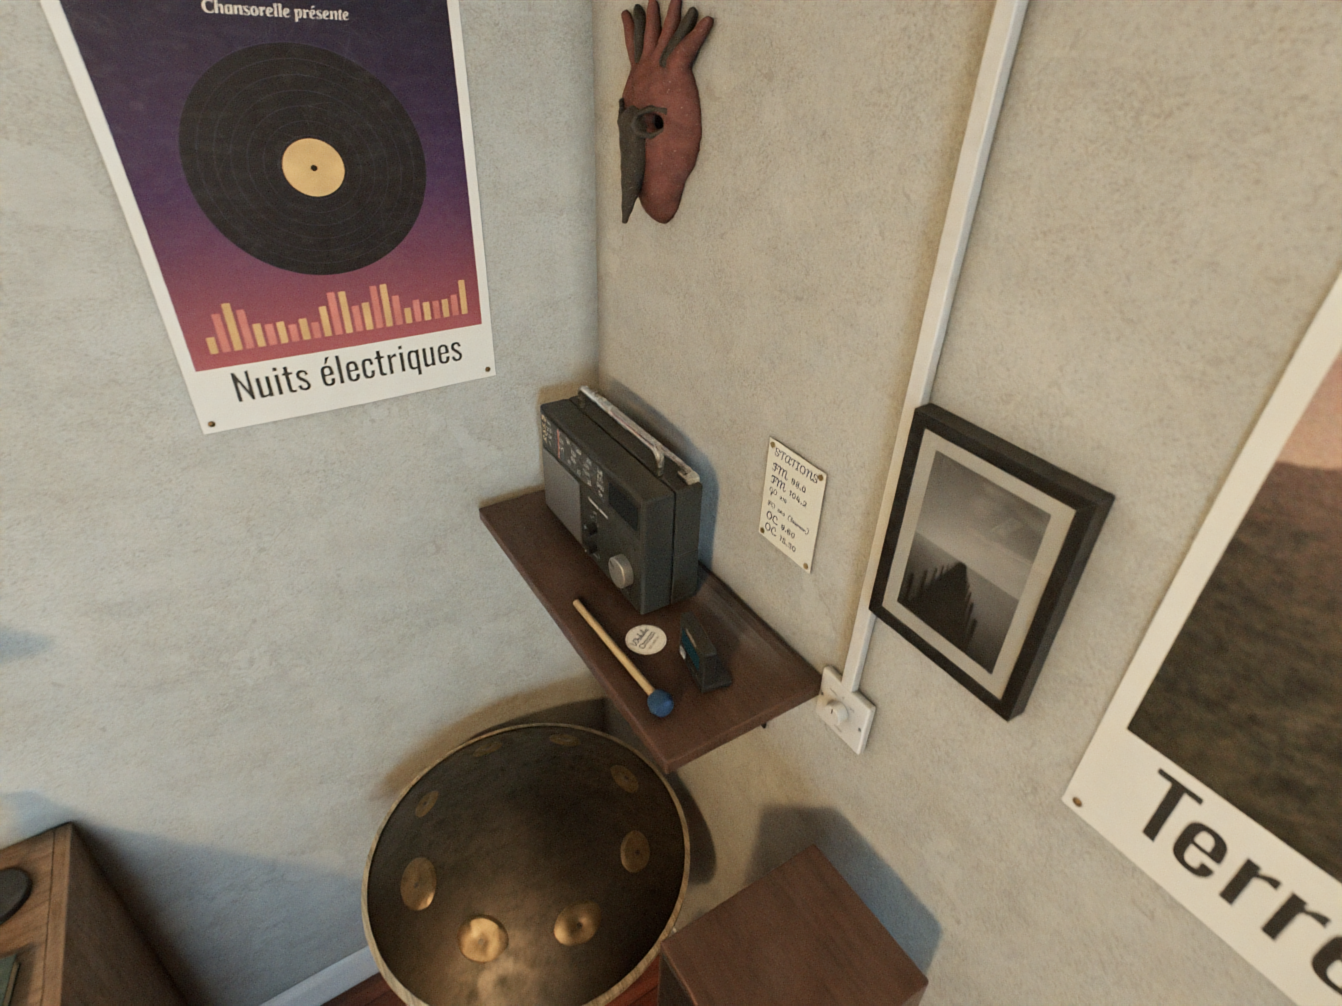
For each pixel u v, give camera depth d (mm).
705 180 888
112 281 858
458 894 1132
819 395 822
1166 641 564
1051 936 748
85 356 878
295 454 1063
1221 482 506
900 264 681
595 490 1041
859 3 643
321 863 1477
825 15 677
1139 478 551
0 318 824
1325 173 423
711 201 889
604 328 1213
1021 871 758
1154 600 566
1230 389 487
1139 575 570
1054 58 523
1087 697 638
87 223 823
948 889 863
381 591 1250
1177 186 481
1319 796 509
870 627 840
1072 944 728
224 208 878
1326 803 506
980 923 832
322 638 1232
